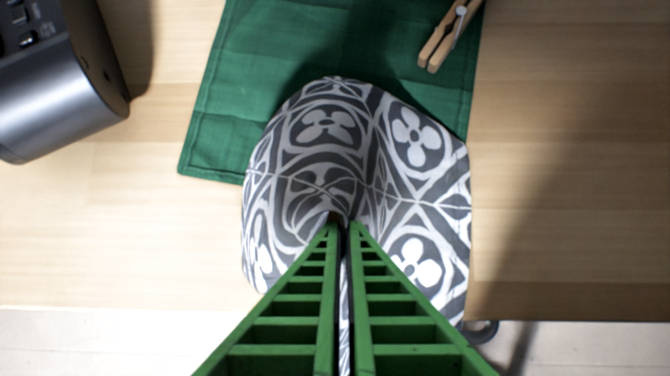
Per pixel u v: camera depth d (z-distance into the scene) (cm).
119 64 29.9
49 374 112.7
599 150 26.9
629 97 27.6
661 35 28.5
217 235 26.9
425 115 27.9
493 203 26.5
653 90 27.6
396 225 24.8
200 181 27.7
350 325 9.6
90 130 25.5
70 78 23.1
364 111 24.1
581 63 28.3
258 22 30.1
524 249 25.7
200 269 26.4
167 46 30.2
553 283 25.2
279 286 11.2
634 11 29.0
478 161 27.1
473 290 25.3
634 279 25.0
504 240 25.9
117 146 28.6
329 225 16.5
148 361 112.2
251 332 9.4
